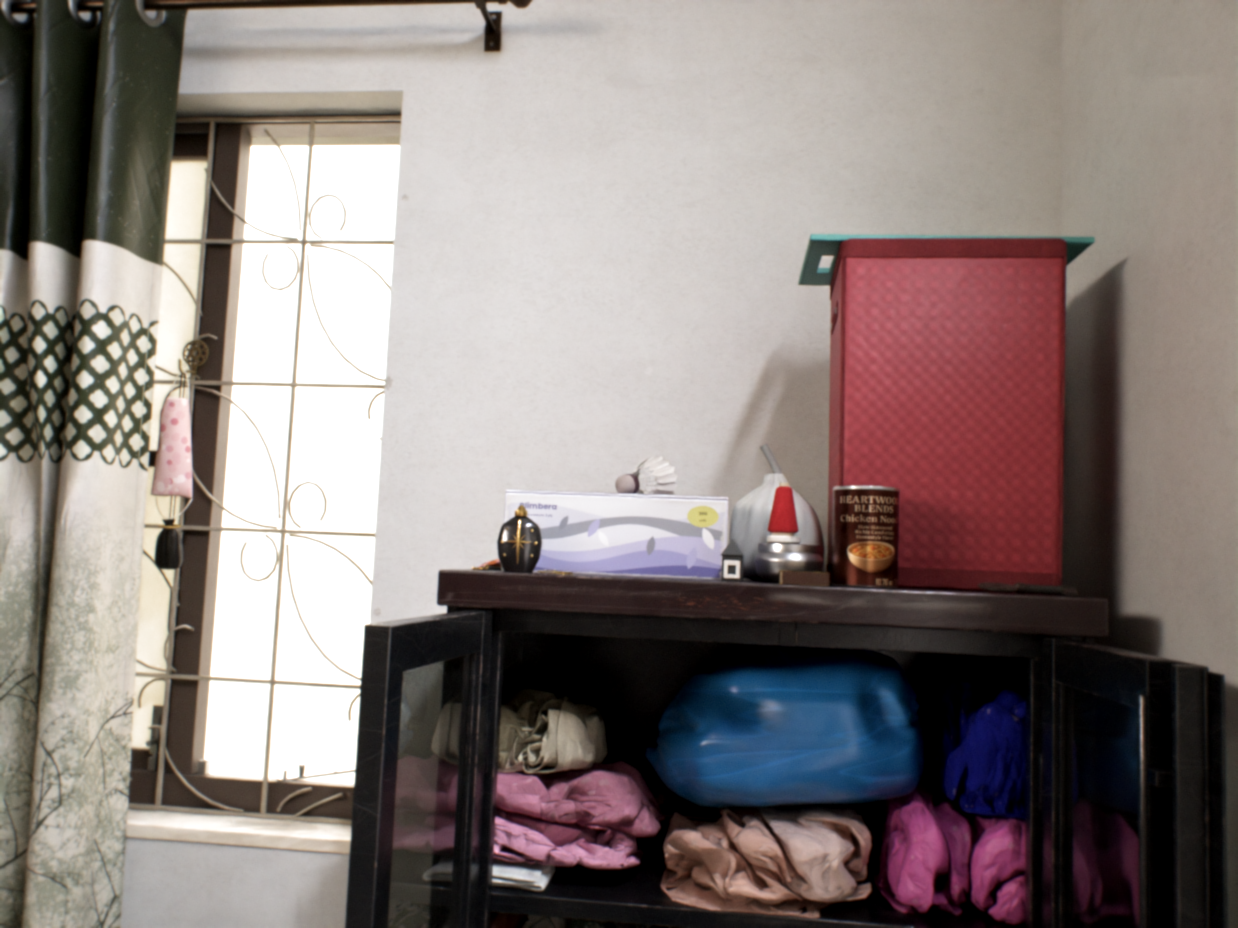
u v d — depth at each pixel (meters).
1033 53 1.607
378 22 1.741
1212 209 1.059
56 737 1.517
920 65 1.626
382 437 1.669
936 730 1.343
